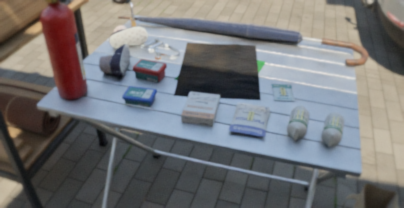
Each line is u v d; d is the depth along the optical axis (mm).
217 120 849
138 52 1116
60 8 789
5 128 1092
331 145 764
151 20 1258
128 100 892
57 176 1621
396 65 2436
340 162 733
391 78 2295
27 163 1276
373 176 1606
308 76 1003
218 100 877
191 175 1638
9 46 1043
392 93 2153
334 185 1572
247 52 1109
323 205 1485
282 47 1141
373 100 2093
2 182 1578
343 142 783
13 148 1143
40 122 1327
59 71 858
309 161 738
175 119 853
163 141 1821
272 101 908
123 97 886
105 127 1171
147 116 862
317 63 1061
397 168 1640
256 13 3136
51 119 1409
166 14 3119
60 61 840
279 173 1641
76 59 861
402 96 2127
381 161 1683
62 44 817
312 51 1122
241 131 803
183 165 1688
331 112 870
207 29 1202
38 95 1629
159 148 1780
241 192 1555
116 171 1655
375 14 3198
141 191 1561
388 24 2188
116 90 950
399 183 1563
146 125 835
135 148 1780
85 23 3003
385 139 1811
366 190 1364
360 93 2153
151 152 1637
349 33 2842
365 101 2085
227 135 807
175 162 1704
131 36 1127
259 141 790
